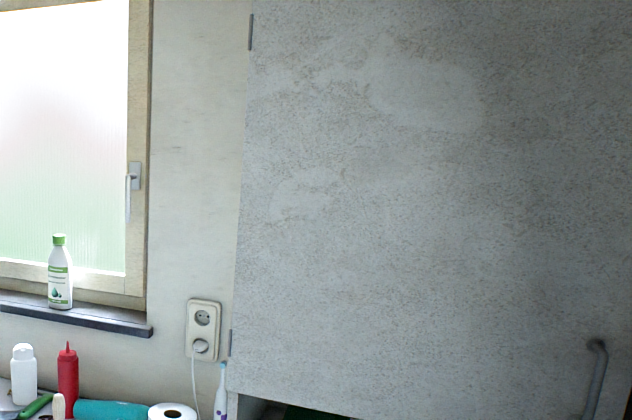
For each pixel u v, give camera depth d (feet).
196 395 4.692
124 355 4.934
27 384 5.025
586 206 2.323
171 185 4.369
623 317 2.351
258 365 3.151
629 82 2.177
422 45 2.457
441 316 2.667
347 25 2.572
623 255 2.304
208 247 4.345
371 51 2.552
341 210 2.764
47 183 5.303
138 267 4.981
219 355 4.511
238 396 3.329
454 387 2.711
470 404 2.696
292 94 2.747
